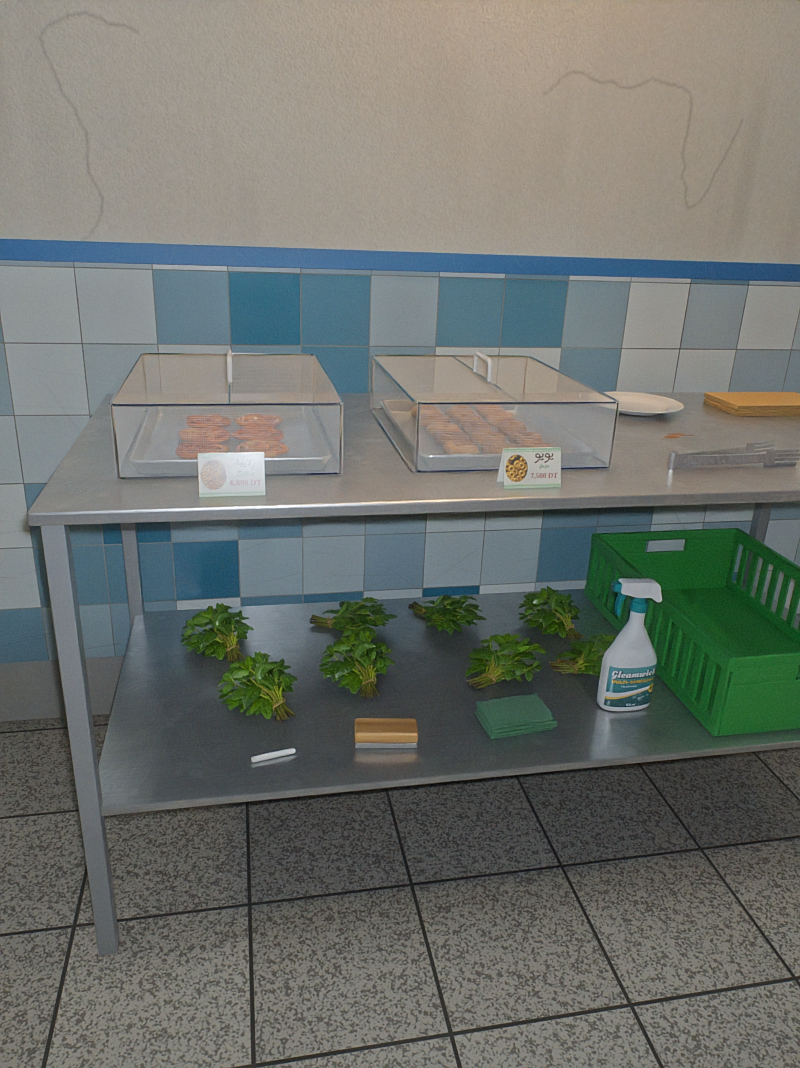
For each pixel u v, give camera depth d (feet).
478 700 5.149
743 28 5.521
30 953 4.404
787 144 5.875
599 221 5.817
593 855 5.246
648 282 6.036
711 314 6.228
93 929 4.564
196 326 5.531
